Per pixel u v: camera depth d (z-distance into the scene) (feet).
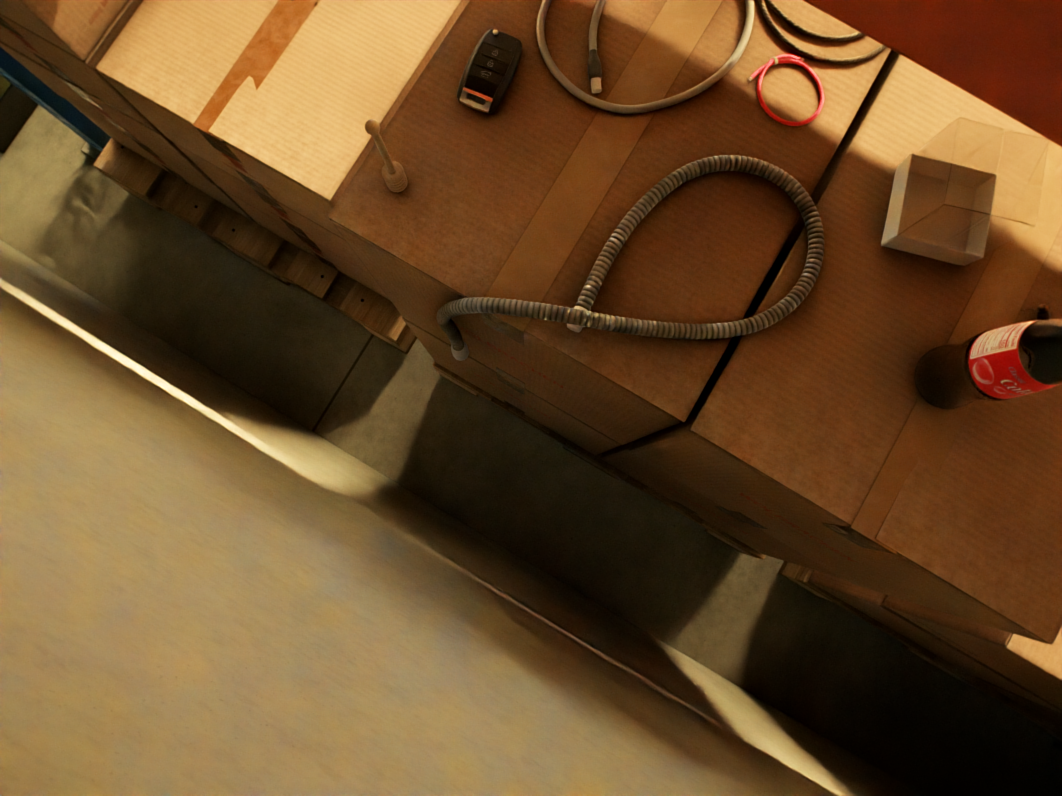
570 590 4.816
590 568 5.077
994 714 4.971
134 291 5.288
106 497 1.470
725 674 4.998
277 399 5.202
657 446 2.718
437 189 2.164
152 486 1.726
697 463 2.560
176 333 5.254
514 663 2.099
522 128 2.188
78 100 4.024
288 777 0.893
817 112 2.184
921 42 0.621
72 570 1.082
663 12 2.229
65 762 0.691
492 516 5.115
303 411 5.193
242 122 2.922
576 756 1.605
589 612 4.256
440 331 3.158
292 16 2.978
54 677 0.809
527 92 2.201
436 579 2.631
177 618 1.137
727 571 5.079
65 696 0.788
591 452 4.607
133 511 1.485
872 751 4.941
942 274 2.141
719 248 2.147
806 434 2.086
